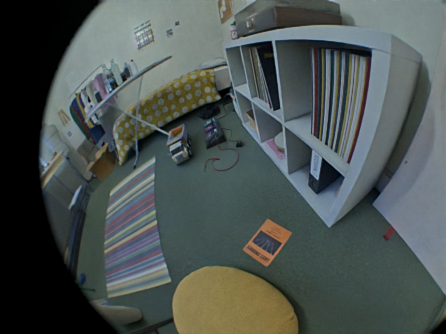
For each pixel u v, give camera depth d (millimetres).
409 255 415
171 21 1226
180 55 1763
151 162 1201
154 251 582
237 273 480
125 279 365
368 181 514
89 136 1003
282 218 734
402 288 303
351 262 508
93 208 774
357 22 377
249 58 689
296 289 466
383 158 459
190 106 1567
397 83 203
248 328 261
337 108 372
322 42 458
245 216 762
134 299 286
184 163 1121
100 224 641
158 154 1285
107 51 758
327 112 420
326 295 418
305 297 430
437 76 174
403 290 291
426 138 301
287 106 584
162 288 418
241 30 542
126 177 1097
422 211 367
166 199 875
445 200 250
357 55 231
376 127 248
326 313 348
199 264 567
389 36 120
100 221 667
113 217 724
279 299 390
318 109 446
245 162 1044
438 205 283
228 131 1350
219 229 715
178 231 702
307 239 637
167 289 422
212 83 1550
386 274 400
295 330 276
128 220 724
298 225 695
